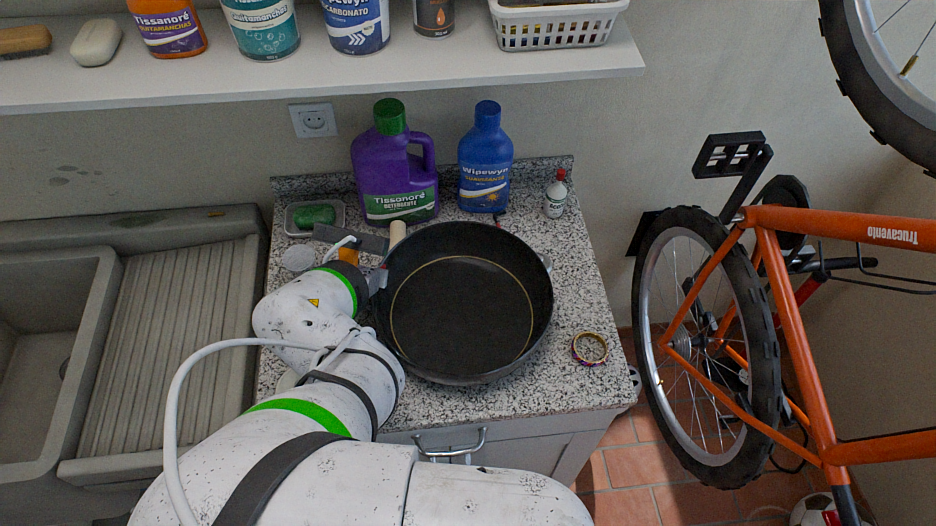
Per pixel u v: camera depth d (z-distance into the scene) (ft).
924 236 2.347
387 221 3.997
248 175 4.090
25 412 4.472
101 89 2.684
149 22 2.646
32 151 3.709
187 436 3.491
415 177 3.769
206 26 2.975
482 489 1.197
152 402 3.642
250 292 3.988
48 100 2.636
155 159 3.876
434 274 3.829
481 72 2.796
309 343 2.523
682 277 5.956
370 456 1.226
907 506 5.180
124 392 3.702
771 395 3.552
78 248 4.175
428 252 3.855
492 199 4.024
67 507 3.802
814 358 6.228
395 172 3.620
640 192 4.747
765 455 3.718
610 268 5.654
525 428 3.746
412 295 3.734
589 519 1.189
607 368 3.484
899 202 4.976
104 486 3.550
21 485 3.326
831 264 5.011
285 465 1.163
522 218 4.138
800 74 3.916
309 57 2.843
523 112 3.906
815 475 6.030
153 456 3.346
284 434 1.323
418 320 3.630
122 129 3.647
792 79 3.944
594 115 4.002
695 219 4.198
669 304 6.408
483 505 1.163
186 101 2.704
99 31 2.771
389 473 1.180
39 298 4.458
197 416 3.556
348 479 1.163
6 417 4.449
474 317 3.648
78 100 2.641
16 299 4.435
